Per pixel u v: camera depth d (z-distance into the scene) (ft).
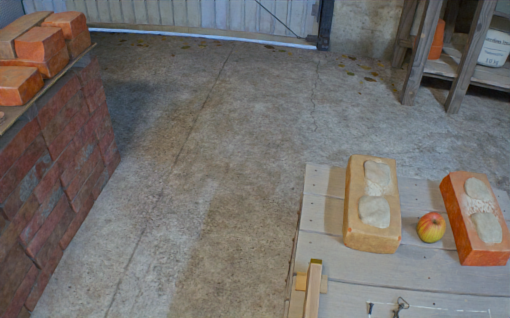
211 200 4.783
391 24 7.469
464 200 2.605
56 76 3.464
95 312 3.536
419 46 5.841
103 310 3.562
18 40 3.189
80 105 4.044
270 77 7.181
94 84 4.265
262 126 5.991
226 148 5.561
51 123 3.556
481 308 2.141
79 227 4.339
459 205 2.571
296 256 2.481
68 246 4.130
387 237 2.367
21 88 2.982
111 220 4.466
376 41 7.788
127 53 7.880
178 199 4.775
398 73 7.558
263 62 7.644
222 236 4.362
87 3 8.625
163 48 8.066
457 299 2.206
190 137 5.732
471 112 6.576
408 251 2.511
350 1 7.344
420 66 6.064
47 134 3.514
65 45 3.517
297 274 2.353
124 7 8.559
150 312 3.590
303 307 2.170
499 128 6.226
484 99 6.983
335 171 3.121
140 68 7.363
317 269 2.192
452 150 5.686
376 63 7.846
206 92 6.712
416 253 2.497
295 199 4.836
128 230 4.366
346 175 3.014
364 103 6.610
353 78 7.285
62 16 3.622
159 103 6.416
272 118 6.163
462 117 6.428
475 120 6.378
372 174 2.740
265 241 4.326
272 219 4.578
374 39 7.768
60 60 3.503
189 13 8.409
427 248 2.528
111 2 8.520
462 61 5.925
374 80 7.263
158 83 6.923
